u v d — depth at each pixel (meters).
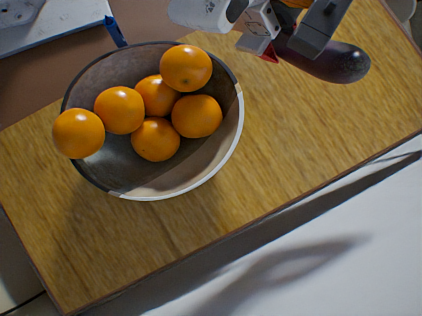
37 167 0.592
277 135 0.597
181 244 0.578
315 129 0.598
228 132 0.534
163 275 0.852
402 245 0.287
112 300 0.846
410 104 0.603
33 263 0.576
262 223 0.884
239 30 0.416
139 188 0.532
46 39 0.607
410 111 0.602
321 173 0.590
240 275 0.480
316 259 0.378
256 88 0.606
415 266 0.237
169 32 0.618
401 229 0.326
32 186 0.589
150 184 0.546
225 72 0.520
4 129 0.600
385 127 0.598
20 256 0.730
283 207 0.590
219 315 0.356
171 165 0.574
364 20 0.620
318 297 0.277
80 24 0.606
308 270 0.356
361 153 0.594
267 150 0.595
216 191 0.588
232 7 0.315
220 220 0.582
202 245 0.578
